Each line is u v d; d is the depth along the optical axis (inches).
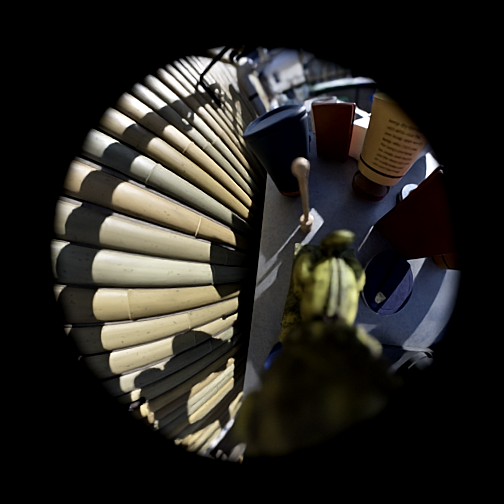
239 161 8.74
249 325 12.08
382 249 2.78
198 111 2.80
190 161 4.13
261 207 13.84
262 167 13.79
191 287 5.52
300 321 3.33
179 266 4.64
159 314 3.35
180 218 4.46
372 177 2.07
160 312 3.36
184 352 4.10
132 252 2.51
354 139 2.42
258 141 2.54
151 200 2.88
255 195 12.11
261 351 5.27
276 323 5.27
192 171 4.41
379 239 2.92
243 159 8.91
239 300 9.92
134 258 2.55
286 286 5.46
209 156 5.42
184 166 3.86
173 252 4.33
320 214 5.00
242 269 10.31
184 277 4.83
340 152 3.60
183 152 3.57
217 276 7.19
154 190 3.04
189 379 3.49
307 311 2.10
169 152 2.77
